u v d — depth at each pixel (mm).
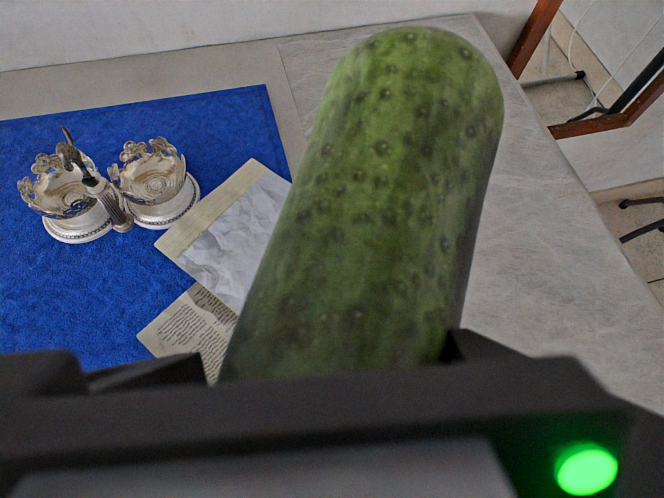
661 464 56
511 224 465
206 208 447
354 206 91
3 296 396
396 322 83
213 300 405
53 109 508
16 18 485
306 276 87
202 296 406
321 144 107
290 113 525
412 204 91
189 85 538
